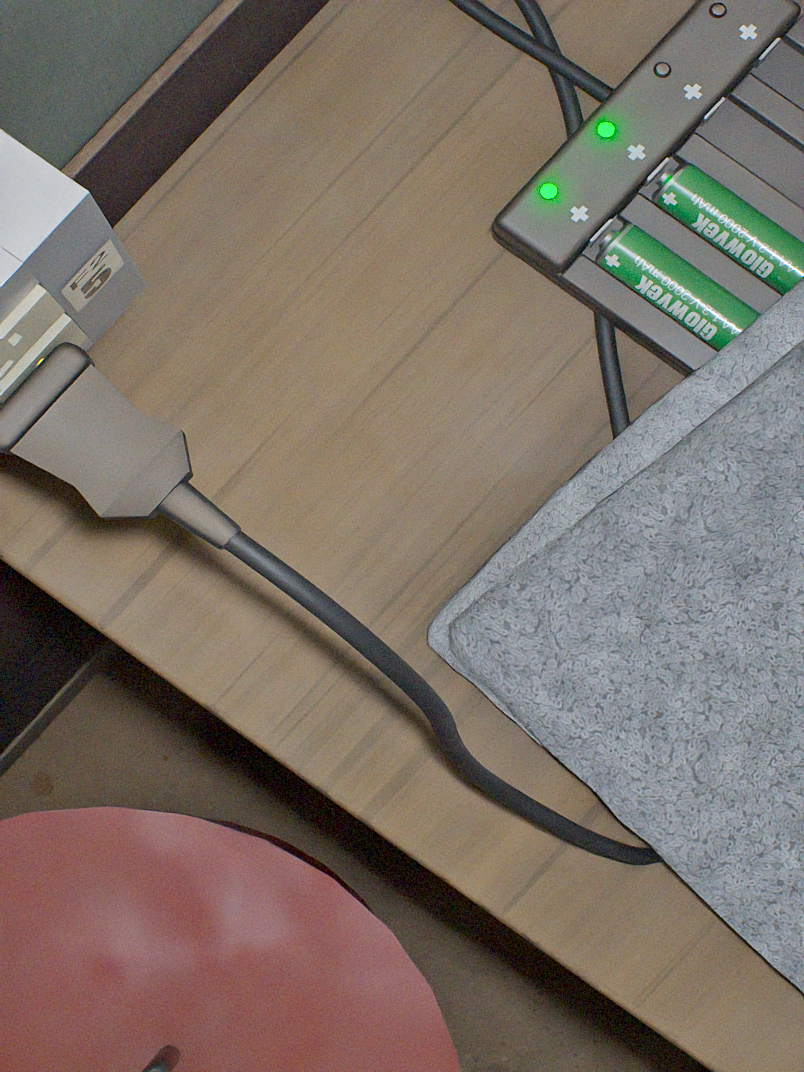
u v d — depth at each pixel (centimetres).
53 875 125.8
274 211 74.6
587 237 72.0
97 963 125.0
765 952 70.7
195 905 125.6
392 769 73.6
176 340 74.4
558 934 73.3
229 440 74.2
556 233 71.9
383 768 73.6
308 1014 125.1
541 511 72.6
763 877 70.4
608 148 72.1
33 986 124.9
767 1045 73.1
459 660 72.1
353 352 74.4
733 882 70.4
